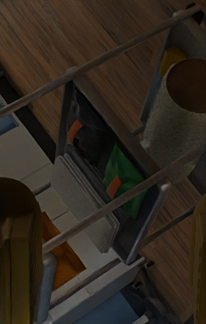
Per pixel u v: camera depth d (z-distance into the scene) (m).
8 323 0.204
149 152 2.051
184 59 1.968
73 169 1.970
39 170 3.740
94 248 3.571
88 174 1.963
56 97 3.473
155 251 3.409
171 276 3.400
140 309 3.928
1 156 3.751
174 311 3.637
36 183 3.702
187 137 1.875
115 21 2.511
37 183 3.703
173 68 1.821
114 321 3.882
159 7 2.206
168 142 1.935
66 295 2.077
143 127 2.383
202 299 0.200
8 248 0.198
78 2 2.691
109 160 1.748
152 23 2.295
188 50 1.940
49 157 3.839
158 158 2.035
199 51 1.894
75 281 3.478
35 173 3.729
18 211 0.218
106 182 1.826
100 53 2.762
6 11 3.443
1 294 0.191
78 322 3.854
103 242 1.993
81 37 2.838
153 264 3.506
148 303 3.556
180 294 3.424
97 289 3.472
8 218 0.214
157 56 2.382
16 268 0.200
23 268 0.200
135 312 3.918
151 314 3.542
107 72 2.799
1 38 3.731
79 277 3.490
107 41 2.652
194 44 1.898
